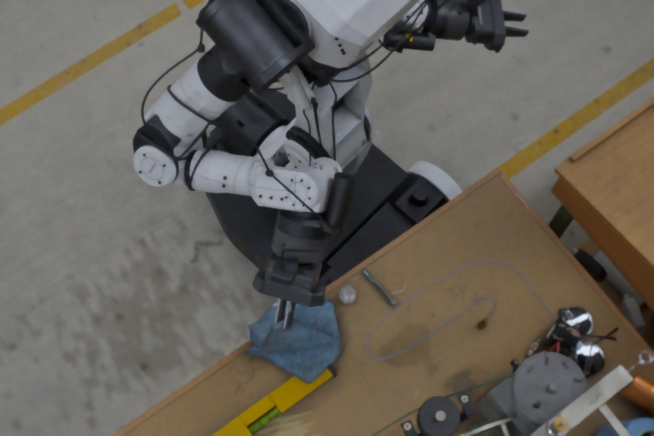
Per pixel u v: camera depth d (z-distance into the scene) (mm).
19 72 3003
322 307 1809
